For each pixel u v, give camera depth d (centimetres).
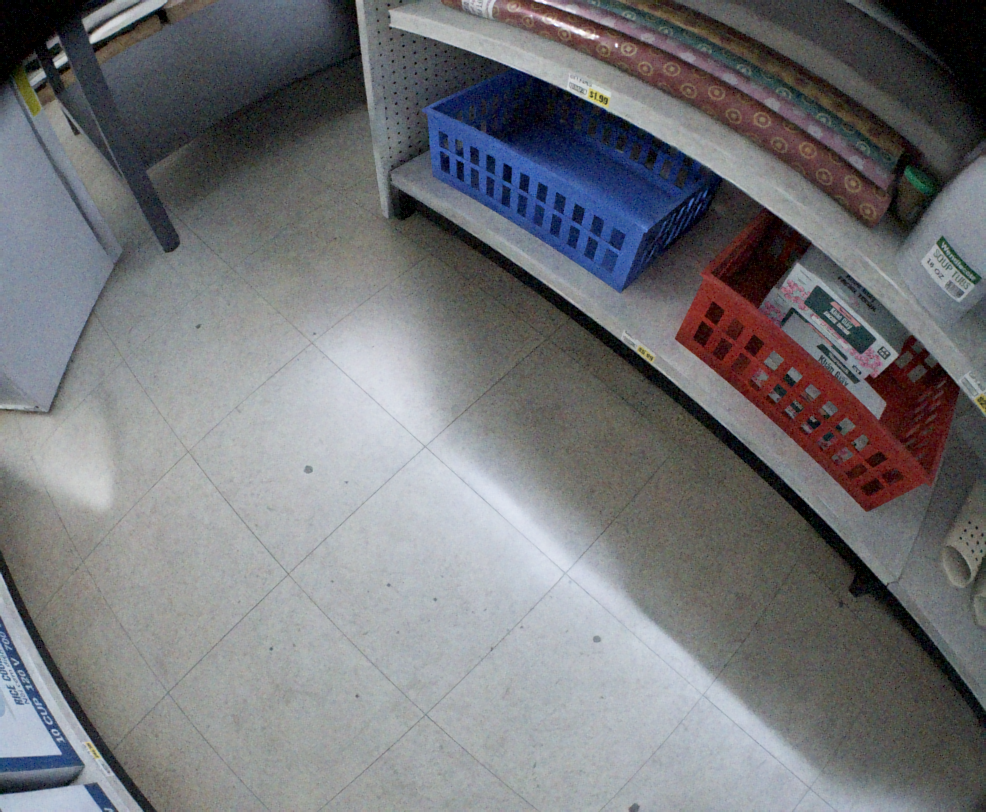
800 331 77.6
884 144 50.7
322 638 82.3
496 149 80.1
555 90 101.7
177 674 78.6
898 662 81.2
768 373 74.4
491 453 93.8
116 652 78.9
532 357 100.6
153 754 73.1
